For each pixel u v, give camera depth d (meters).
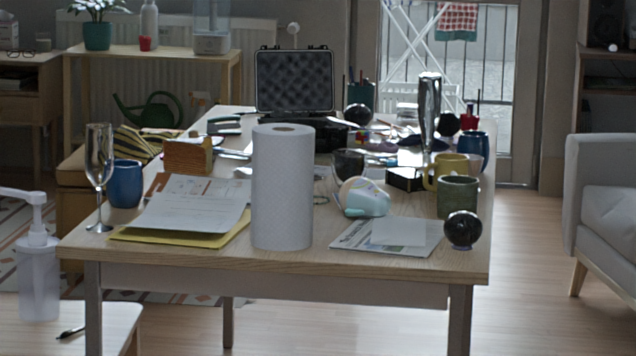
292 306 4.923
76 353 3.115
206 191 3.299
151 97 6.427
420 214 3.181
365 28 6.662
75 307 3.417
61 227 4.987
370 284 2.853
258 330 4.674
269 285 2.881
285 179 2.836
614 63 6.415
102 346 2.978
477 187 3.122
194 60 6.163
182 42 6.524
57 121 6.599
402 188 3.392
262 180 2.850
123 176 3.133
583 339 4.670
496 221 6.106
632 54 5.968
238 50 6.408
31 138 6.832
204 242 2.893
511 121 6.691
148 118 6.410
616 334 4.726
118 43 6.560
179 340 4.561
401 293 2.849
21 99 6.279
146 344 4.516
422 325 4.765
